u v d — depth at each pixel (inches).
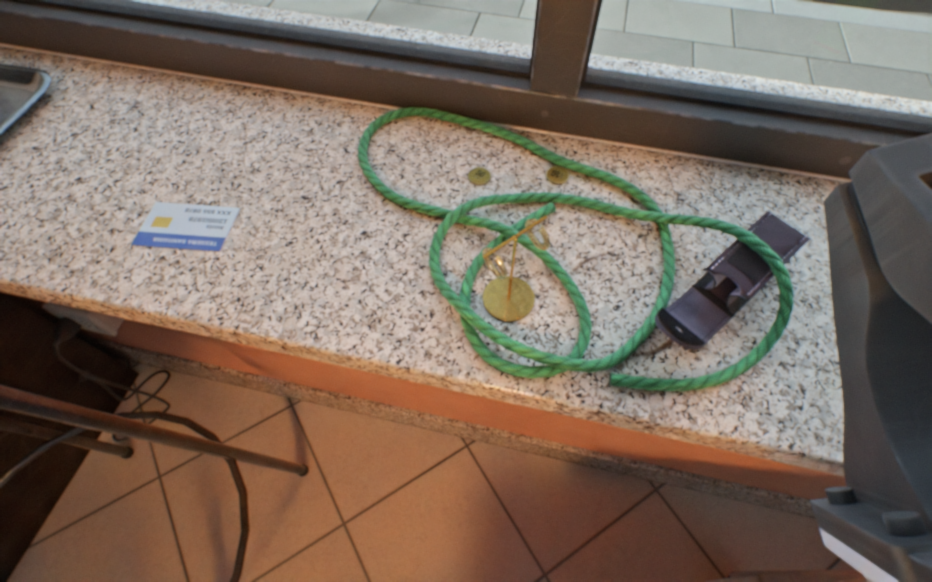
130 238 17.78
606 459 38.67
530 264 17.43
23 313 34.13
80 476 40.98
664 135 19.95
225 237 17.83
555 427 35.80
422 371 15.25
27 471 36.72
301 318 16.14
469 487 40.96
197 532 38.88
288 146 20.44
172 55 22.08
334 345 15.64
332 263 17.33
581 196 18.73
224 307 16.32
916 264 2.93
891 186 3.04
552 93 19.45
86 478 40.90
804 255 17.82
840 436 14.33
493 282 16.88
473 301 16.58
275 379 41.65
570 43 17.50
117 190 19.01
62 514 39.43
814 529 39.64
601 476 41.58
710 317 15.94
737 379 15.23
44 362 36.35
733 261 15.67
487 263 14.10
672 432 14.77
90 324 33.62
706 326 15.75
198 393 44.93
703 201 19.15
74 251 17.44
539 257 17.05
